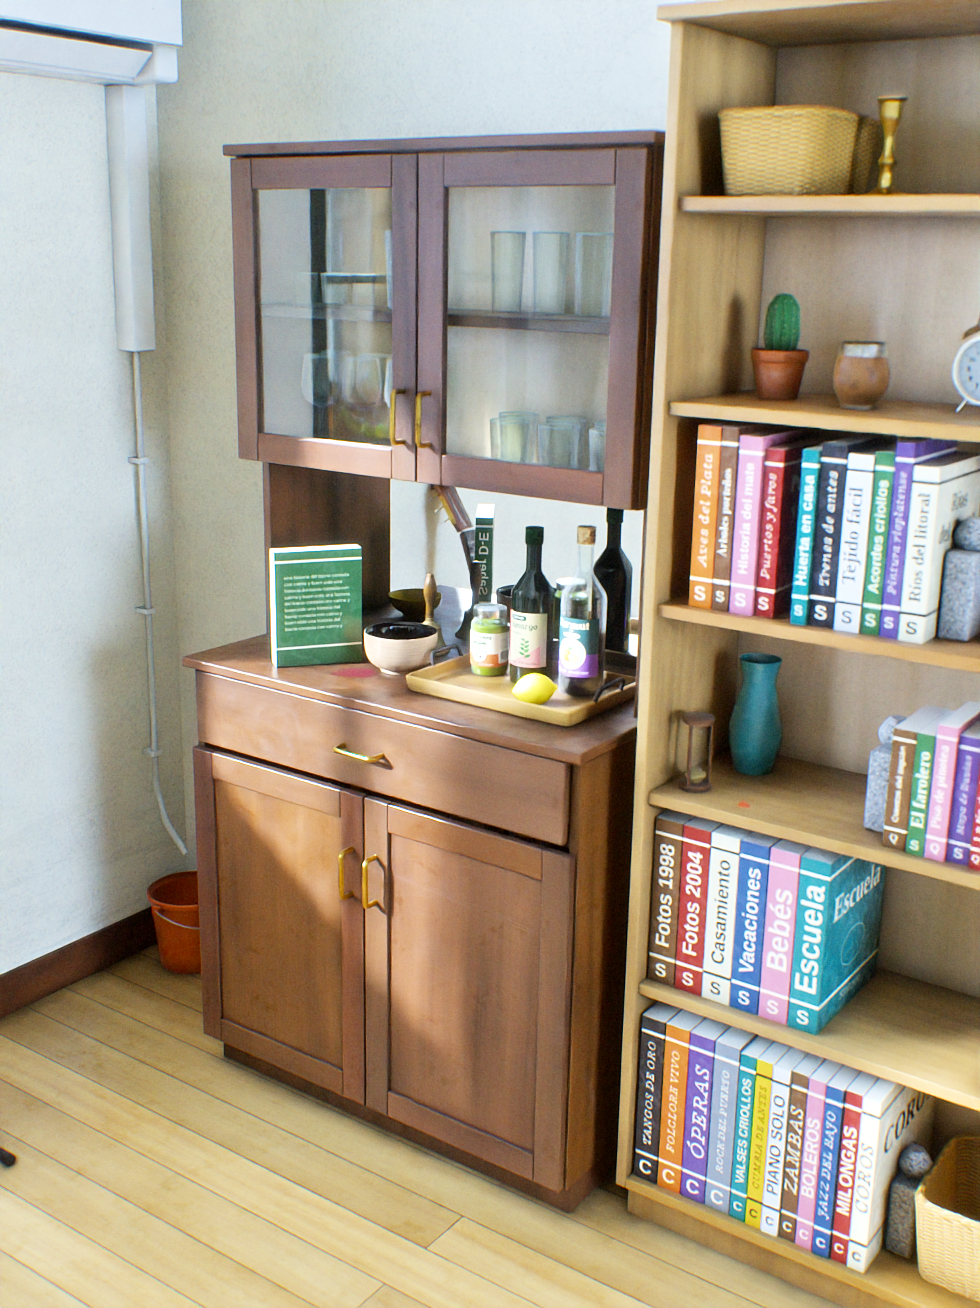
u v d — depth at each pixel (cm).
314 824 272.0
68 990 335.2
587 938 246.4
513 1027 253.4
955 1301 227.7
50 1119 285.7
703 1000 242.0
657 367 219.5
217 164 309.6
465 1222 257.8
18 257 294.5
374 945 268.3
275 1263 246.4
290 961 284.0
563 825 237.1
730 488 220.2
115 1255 247.6
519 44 261.3
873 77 223.5
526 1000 250.3
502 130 267.0
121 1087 297.0
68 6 270.9
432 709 252.7
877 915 247.6
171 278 324.7
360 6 279.7
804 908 228.2
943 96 218.1
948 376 226.3
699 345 226.4
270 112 298.2
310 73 290.1
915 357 228.7
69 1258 246.6
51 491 311.0
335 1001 278.8
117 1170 270.4
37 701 317.4
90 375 314.2
